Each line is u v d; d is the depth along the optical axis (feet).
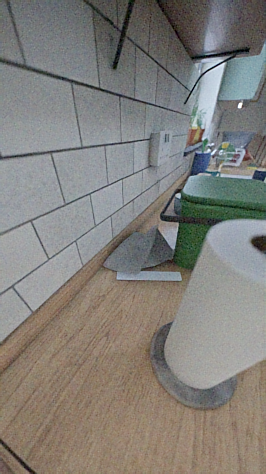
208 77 4.776
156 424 0.709
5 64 0.522
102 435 0.684
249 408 0.749
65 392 0.797
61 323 1.080
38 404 0.762
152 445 0.662
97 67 0.838
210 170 3.522
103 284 1.350
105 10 0.775
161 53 1.338
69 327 1.058
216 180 1.329
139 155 1.537
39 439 0.676
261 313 0.323
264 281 0.289
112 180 1.263
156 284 1.347
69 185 0.900
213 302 0.401
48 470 0.615
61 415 0.733
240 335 0.391
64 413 0.738
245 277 0.307
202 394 0.756
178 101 2.037
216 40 1.614
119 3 0.832
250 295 0.316
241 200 0.958
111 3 0.792
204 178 1.384
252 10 1.205
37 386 0.816
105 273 1.452
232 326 0.389
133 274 1.416
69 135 0.805
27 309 0.900
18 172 0.649
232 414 0.733
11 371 0.867
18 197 0.678
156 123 1.658
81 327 1.058
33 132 0.655
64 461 0.631
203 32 1.478
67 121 0.773
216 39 1.595
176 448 0.656
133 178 1.571
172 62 1.563
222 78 4.962
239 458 0.635
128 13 0.773
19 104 0.585
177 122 2.257
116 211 1.487
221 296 0.372
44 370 0.870
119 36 0.896
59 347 0.961
